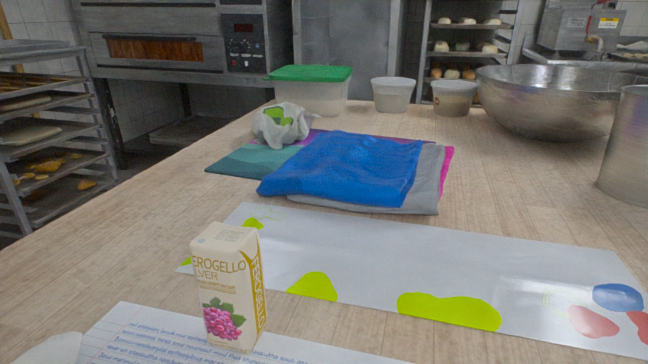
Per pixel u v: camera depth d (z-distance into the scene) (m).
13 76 1.762
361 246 0.431
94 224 0.471
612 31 2.084
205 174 0.614
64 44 1.644
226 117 3.268
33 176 1.665
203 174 0.614
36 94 1.690
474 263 0.404
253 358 0.293
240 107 3.452
